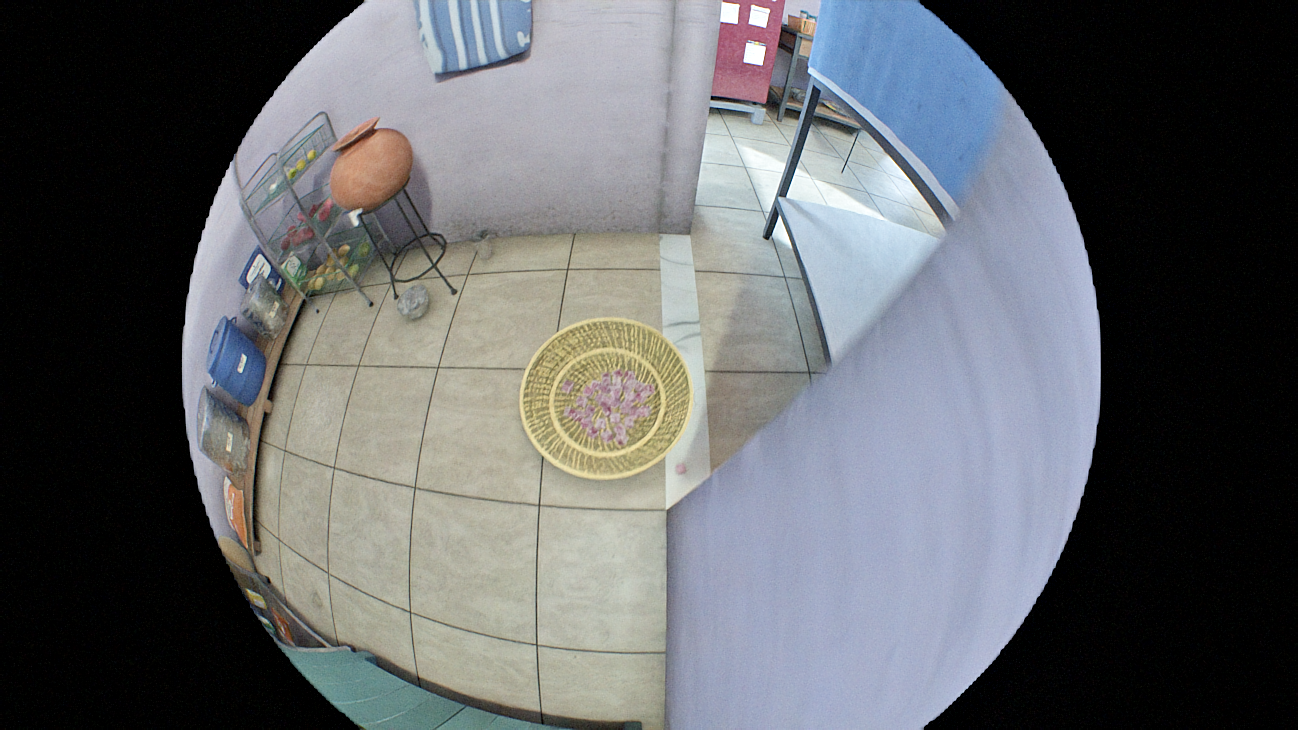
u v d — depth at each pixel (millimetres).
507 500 854
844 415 121
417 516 808
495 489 865
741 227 1349
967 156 264
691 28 587
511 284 1185
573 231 1301
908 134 386
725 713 186
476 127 845
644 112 855
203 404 410
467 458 900
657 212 1220
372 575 697
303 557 656
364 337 1080
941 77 225
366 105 629
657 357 959
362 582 678
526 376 889
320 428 899
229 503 492
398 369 1022
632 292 1172
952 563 52
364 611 628
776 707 115
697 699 291
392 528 781
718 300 1165
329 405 944
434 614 676
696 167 1030
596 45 644
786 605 146
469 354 1053
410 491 840
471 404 976
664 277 1206
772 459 194
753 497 223
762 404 996
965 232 54
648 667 654
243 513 546
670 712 484
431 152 893
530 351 1062
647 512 854
